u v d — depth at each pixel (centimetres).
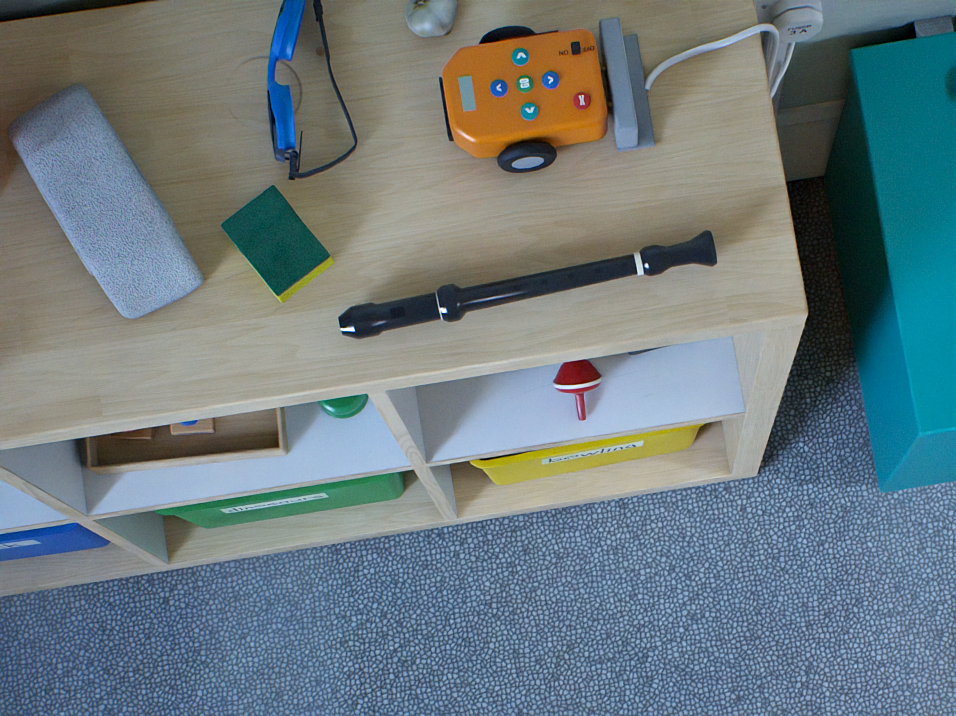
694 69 174.8
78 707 244.1
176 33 175.4
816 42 215.4
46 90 174.7
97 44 175.3
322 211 173.1
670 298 171.8
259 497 223.9
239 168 173.7
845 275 243.1
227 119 174.3
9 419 170.6
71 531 227.1
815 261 251.7
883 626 245.0
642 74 174.1
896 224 206.3
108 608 245.8
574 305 171.8
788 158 244.4
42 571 243.0
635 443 231.1
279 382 171.0
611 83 169.4
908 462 224.2
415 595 245.9
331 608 245.7
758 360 186.5
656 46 175.1
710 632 245.0
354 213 173.1
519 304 171.8
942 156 207.3
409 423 194.8
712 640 244.9
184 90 174.7
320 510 242.7
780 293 171.9
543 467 235.9
